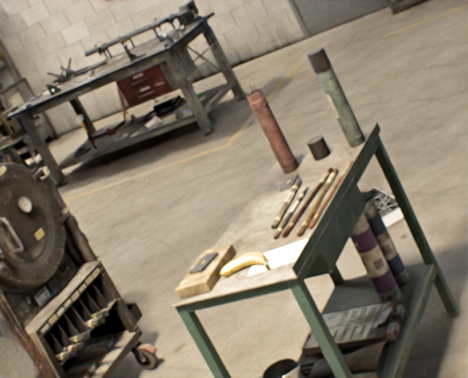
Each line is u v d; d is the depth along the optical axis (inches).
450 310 138.09
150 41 347.15
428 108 232.06
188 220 241.82
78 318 158.50
